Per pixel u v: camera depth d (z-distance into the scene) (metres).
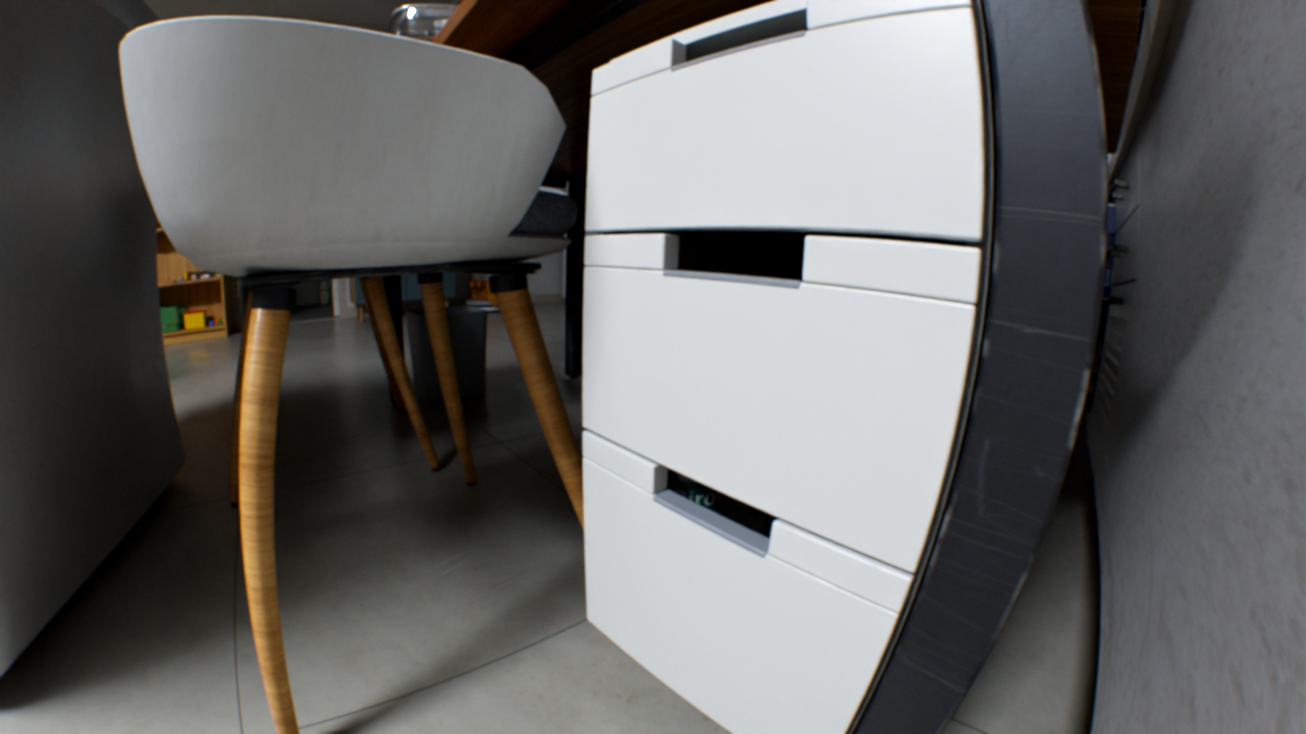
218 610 0.401
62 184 0.266
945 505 0.202
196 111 0.179
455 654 0.448
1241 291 0.154
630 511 0.357
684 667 0.336
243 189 0.221
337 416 1.149
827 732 0.238
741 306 0.257
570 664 0.458
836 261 0.212
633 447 0.344
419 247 0.339
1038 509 0.152
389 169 0.272
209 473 0.727
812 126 0.207
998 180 0.152
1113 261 0.815
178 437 0.658
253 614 0.264
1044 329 0.146
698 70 0.251
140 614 0.328
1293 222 0.080
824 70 0.195
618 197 0.320
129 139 0.408
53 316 0.285
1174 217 0.316
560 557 0.660
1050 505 0.148
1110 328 0.802
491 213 0.355
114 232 0.417
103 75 0.286
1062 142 0.126
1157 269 0.400
